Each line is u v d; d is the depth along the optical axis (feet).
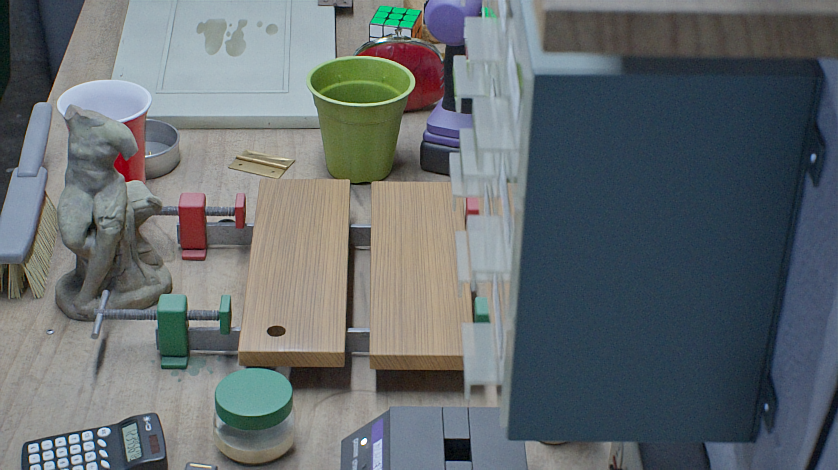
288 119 6.026
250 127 6.036
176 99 6.096
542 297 2.893
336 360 4.638
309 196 5.342
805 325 2.772
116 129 4.776
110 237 4.839
